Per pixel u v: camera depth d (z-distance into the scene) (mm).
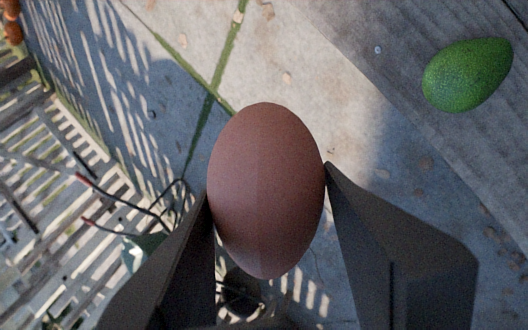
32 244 2198
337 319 2075
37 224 2240
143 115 2143
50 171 2488
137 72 1934
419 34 297
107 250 2434
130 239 1890
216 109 1700
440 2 272
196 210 129
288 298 2188
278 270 137
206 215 139
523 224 322
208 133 1843
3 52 2802
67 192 2479
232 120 132
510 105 277
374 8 309
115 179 2740
